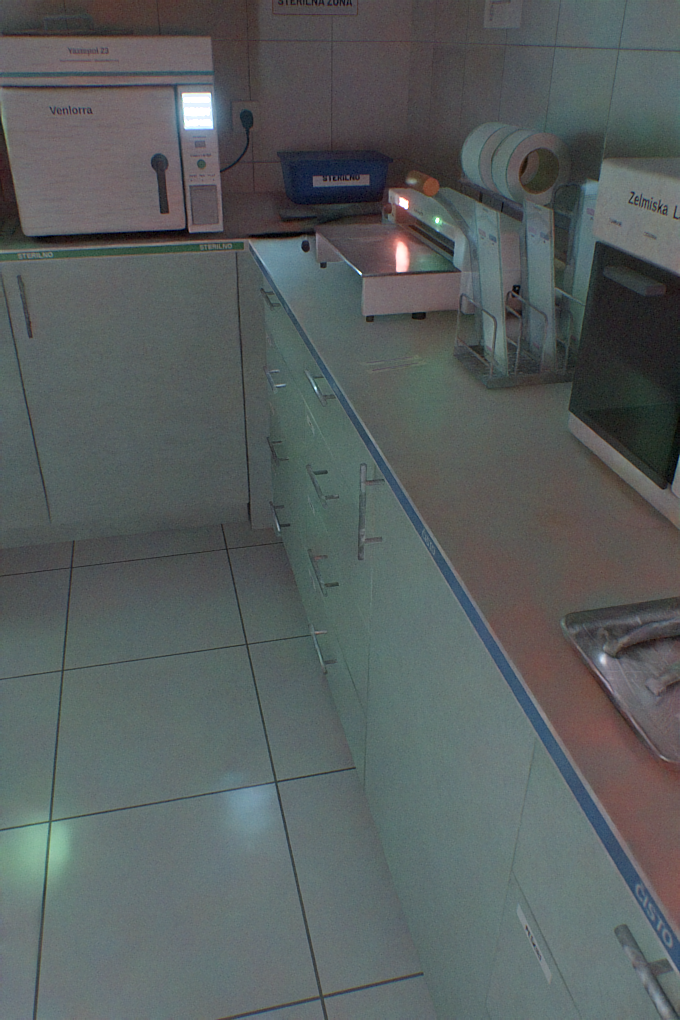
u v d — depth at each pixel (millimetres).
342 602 1523
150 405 2230
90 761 1714
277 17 2315
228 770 1696
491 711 820
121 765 1705
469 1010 1011
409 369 1212
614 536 813
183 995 1296
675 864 491
